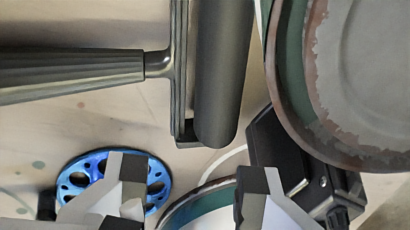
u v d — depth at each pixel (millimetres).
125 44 271
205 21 236
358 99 120
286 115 116
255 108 328
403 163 143
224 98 267
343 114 117
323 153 130
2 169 334
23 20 249
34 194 361
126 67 254
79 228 126
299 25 101
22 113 297
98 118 311
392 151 133
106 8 252
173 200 396
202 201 380
